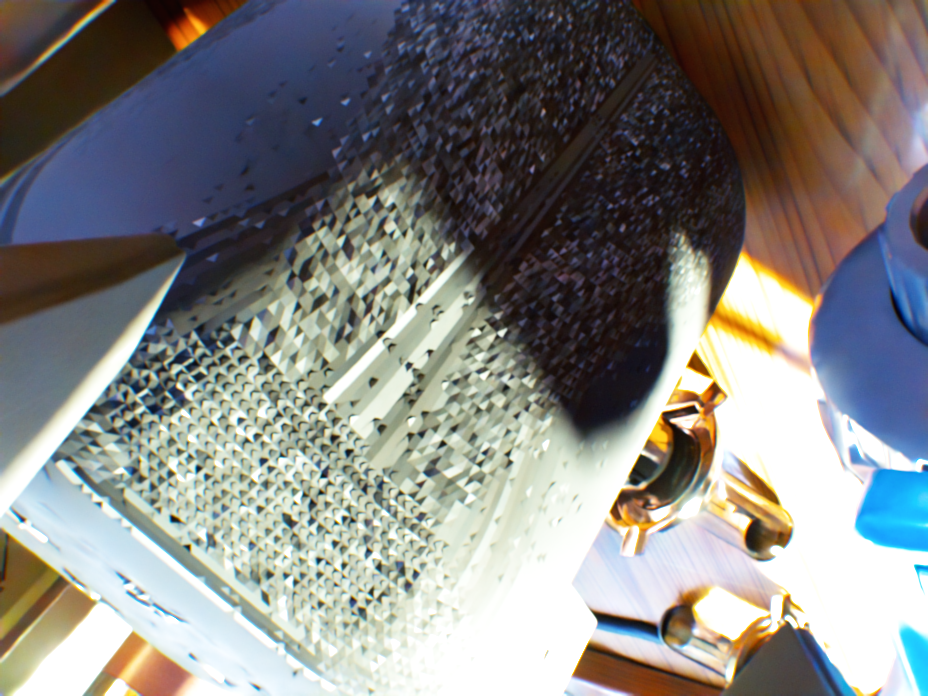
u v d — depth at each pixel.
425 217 0.106
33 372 0.054
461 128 0.113
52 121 0.202
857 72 0.151
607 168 0.127
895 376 0.117
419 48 0.114
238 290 0.092
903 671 0.095
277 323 0.093
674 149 0.137
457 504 0.101
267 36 0.113
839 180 0.167
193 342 0.089
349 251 0.099
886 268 0.132
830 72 0.153
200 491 0.092
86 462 0.091
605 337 0.120
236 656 0.107
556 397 0.113
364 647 0.100
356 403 0.096
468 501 0.102
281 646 0.101
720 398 0.222
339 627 0.099
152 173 0.096
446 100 0.113
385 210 0.103
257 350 0.091
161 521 0.094
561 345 0.115
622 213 0.127
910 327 0.121
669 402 0.238
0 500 0.063
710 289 0.145
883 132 0.156
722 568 0.294
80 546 0.108
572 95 0.126
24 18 0.128
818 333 0.134
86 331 0.059
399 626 0.100
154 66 0.220
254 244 0.094
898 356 0.118
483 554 0.103
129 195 0.094
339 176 0.101
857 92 0.153
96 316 0.059
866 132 0.158
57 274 0.054
